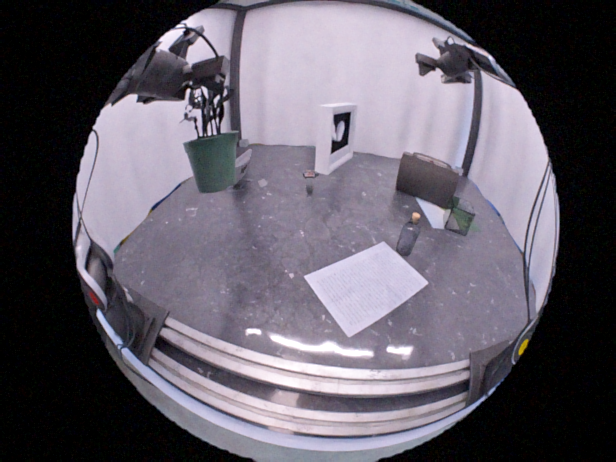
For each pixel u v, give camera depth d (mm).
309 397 225
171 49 128
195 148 283
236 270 409
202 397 169
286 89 886
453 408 138
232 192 656
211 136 303
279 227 524
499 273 400
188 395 186
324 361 275
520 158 459
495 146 632
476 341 267
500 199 649
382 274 416
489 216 625
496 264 427
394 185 743
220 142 295
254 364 235
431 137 907
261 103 945
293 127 997
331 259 448
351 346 296
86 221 254
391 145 964
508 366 100
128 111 331
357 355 283
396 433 153
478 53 124
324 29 661
